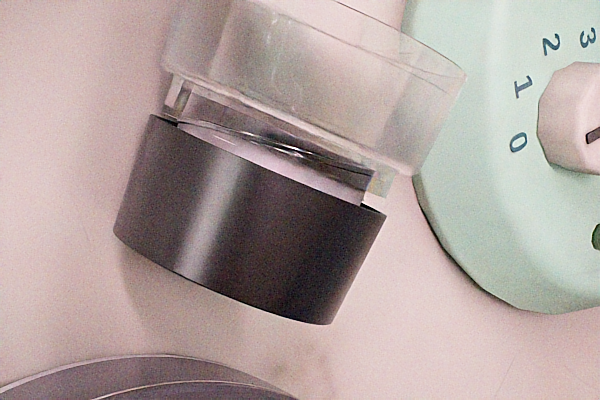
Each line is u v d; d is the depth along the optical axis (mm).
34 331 186
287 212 163
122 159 191
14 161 178
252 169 161
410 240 236
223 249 163
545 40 218
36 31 177
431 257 241
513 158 219
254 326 214
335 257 169
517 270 235
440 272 243
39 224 183
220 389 183
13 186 179
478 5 213
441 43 216
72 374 182
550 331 271
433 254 241
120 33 186
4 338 182
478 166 220
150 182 169
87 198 188
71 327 190
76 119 184
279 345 219
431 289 242
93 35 183
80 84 183
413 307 240
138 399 173
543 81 220
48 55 179
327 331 226
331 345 227
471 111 216
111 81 187
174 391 177
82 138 185
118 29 186
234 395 185
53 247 185
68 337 190
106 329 194
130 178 177
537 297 245
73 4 180
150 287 198
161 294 200
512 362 264
